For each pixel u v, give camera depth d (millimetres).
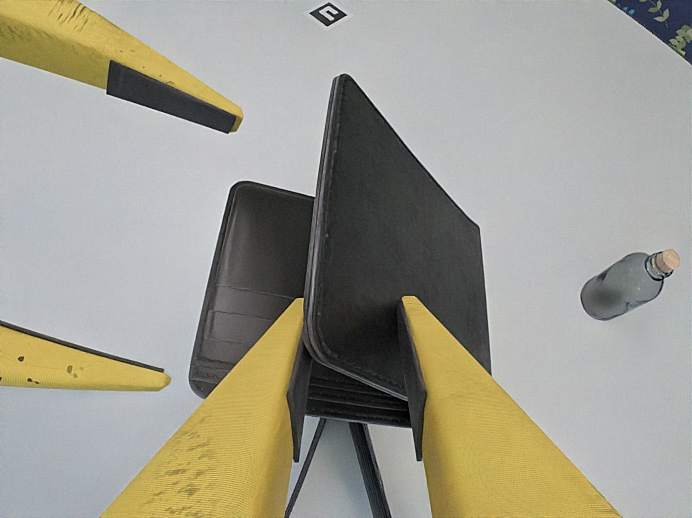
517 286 378
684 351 360
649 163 434
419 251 146
